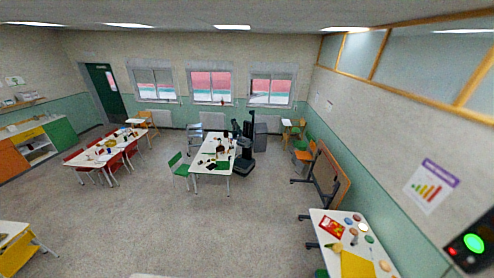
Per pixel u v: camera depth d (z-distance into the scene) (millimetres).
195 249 2417
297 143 4221
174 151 4597
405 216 1636
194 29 3480
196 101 5288
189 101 5200
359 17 1657
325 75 3671
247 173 3710
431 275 1380
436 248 1355
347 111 2740
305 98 4862
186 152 4567
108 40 4506
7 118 3688
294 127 4775
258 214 2938
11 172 3467
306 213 2976
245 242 2517
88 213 2887
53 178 3602
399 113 1769
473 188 1154
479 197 1122
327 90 3528
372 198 2081
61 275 2117
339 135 2945
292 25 2443
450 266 1257
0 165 3308
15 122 3817
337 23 2111
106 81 5307
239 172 3734
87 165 3106
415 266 1513
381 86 2023
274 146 4932
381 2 1095
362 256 1739
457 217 1232
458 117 1261
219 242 2509
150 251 2381
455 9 1237
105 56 4723
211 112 5327
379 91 2068
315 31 3291
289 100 5070
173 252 2376
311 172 3319
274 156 4487
